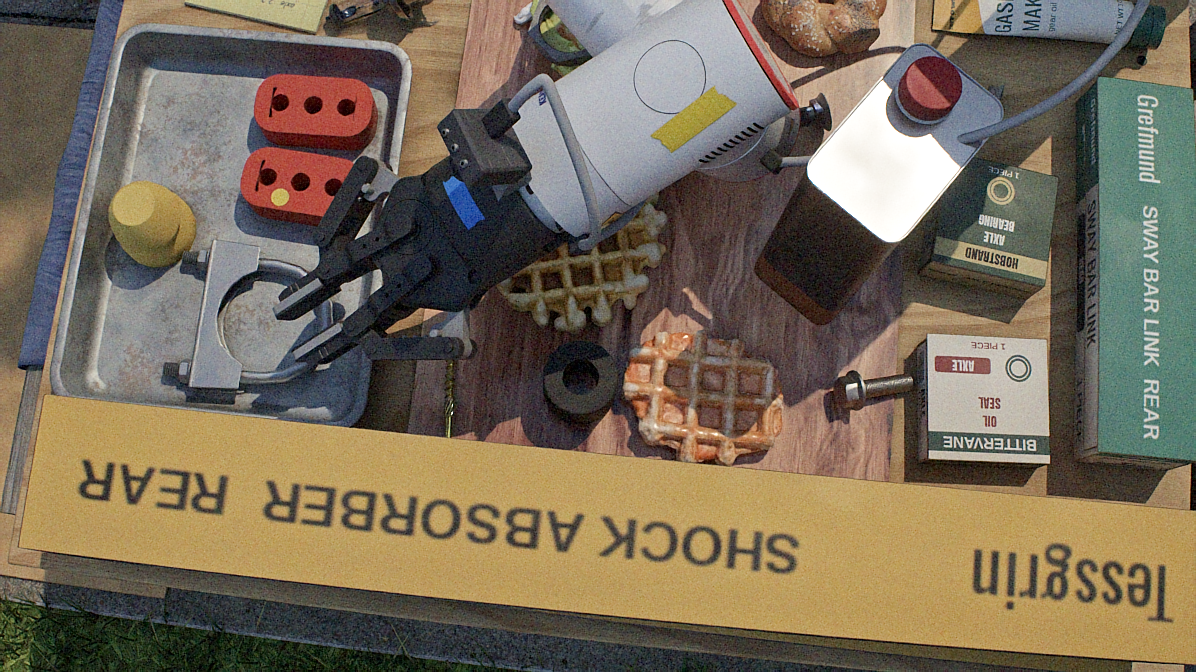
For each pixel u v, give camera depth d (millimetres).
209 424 672
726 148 670
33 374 910
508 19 900
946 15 909
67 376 815
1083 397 838
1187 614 664
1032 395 828
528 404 842
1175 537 672
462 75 890
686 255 866
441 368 846
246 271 836
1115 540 671
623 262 842
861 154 683
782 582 662
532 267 837
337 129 850
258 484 666
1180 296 822
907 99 675
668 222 871
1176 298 822
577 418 816
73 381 820
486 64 892
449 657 1467
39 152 1578
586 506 668
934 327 862
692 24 638
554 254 849
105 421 671
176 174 868
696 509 669
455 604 816
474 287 705
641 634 815
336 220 732
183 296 850
